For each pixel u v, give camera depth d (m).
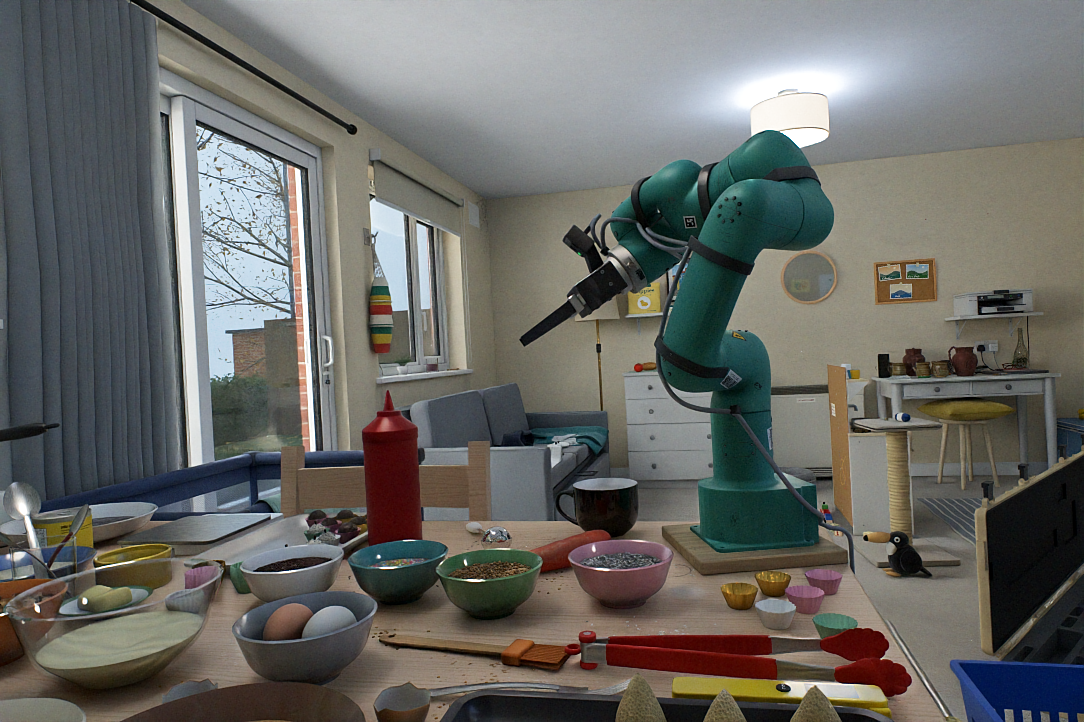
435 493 1.286
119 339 2.056
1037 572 2.332
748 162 0.894
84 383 1.936
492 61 3.124
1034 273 4.979
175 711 0.507
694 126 4.197
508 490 3.350
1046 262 4.961
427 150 4.397
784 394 5.214
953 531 3.689
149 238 2.190
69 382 1.892
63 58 1.928
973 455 5.085
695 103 3.801
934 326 5.127
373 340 3.708
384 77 3.238
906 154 5.112
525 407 5.819
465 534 1.133
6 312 1.765
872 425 3.236
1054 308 4.955
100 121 2.033
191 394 2.584
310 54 2.960
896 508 3.293
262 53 2.928
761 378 0.937
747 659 0.583
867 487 3.679
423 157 4.544
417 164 4.472
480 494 1.250
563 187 5.566
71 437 1.891
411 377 4.137
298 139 3.282
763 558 0.875
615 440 5.658
